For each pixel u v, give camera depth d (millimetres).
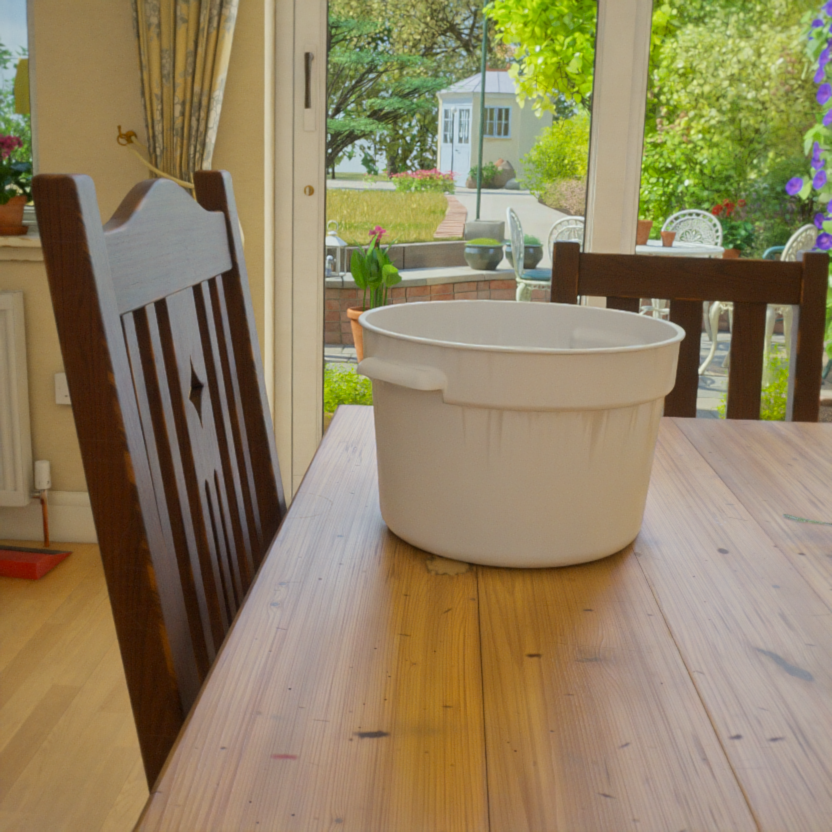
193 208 925
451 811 585
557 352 859
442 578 916
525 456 896
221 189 1027
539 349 859
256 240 2863
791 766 637
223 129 2798
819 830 574
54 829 1754
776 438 1432
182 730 662
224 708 688
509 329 1159
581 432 897
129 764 1956
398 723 676
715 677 749
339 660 760
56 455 3030
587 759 641
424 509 948
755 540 1032
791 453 1358
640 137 2983
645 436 947
